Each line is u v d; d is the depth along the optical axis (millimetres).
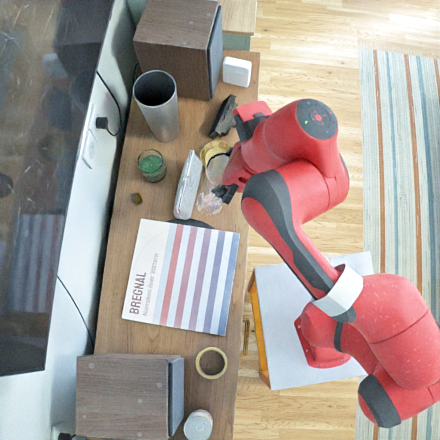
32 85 692
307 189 643
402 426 1743
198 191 1425
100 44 1004
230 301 1331
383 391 689
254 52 1569
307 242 632
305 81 2194
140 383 984
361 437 1734
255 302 1768
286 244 637
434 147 2092
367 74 2202
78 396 974
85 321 1309
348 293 619
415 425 1742
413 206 2010
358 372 1322
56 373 1081
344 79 2199
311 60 2229
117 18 1351
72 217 1151
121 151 1586
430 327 620
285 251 647
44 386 1003
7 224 656
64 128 853
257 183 640
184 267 1352
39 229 778
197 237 1377
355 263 1416
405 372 619
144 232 1382
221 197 879
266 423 1762
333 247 1965
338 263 1416
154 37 1237
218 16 1267
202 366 1279
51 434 1036
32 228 748
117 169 1555
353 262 1417
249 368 1826
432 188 2034
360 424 1750
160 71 1240
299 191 637
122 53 1460
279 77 2200
